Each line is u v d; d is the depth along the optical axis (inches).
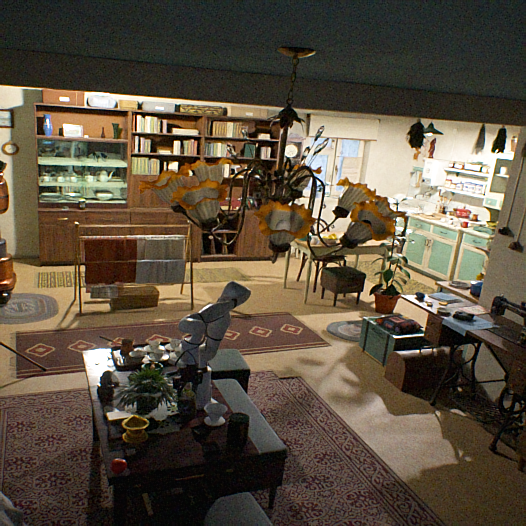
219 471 96.42
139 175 267.54
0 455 120.59
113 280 210.02
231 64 94.23
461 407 146.91
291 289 253.85
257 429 110.74
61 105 245.10
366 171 323.82
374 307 237.02
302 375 169.07
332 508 111.44
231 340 191.12
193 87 106.84
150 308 216.76
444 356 166.43
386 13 42.40
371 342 183.86
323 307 232.36
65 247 260.80
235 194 299.95
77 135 258.24
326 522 107.43
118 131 268.67
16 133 254.85
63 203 259.84
